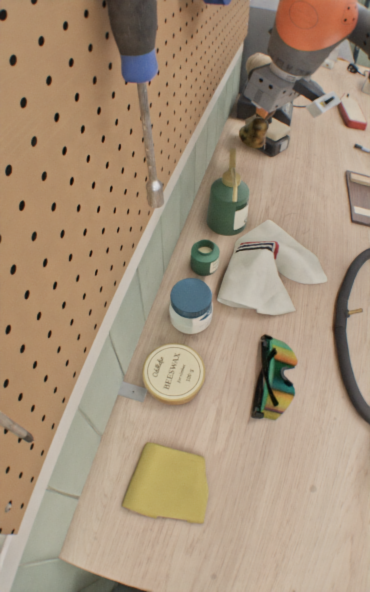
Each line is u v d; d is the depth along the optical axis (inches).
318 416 21.57
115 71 9.97
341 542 17.20
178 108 17.36
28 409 10.08
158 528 18.15
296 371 23.23
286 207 31.11
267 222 29.93
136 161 13.96
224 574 16.62
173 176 22.65
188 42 15.74
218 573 16.66
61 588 18.25
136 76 9.17
